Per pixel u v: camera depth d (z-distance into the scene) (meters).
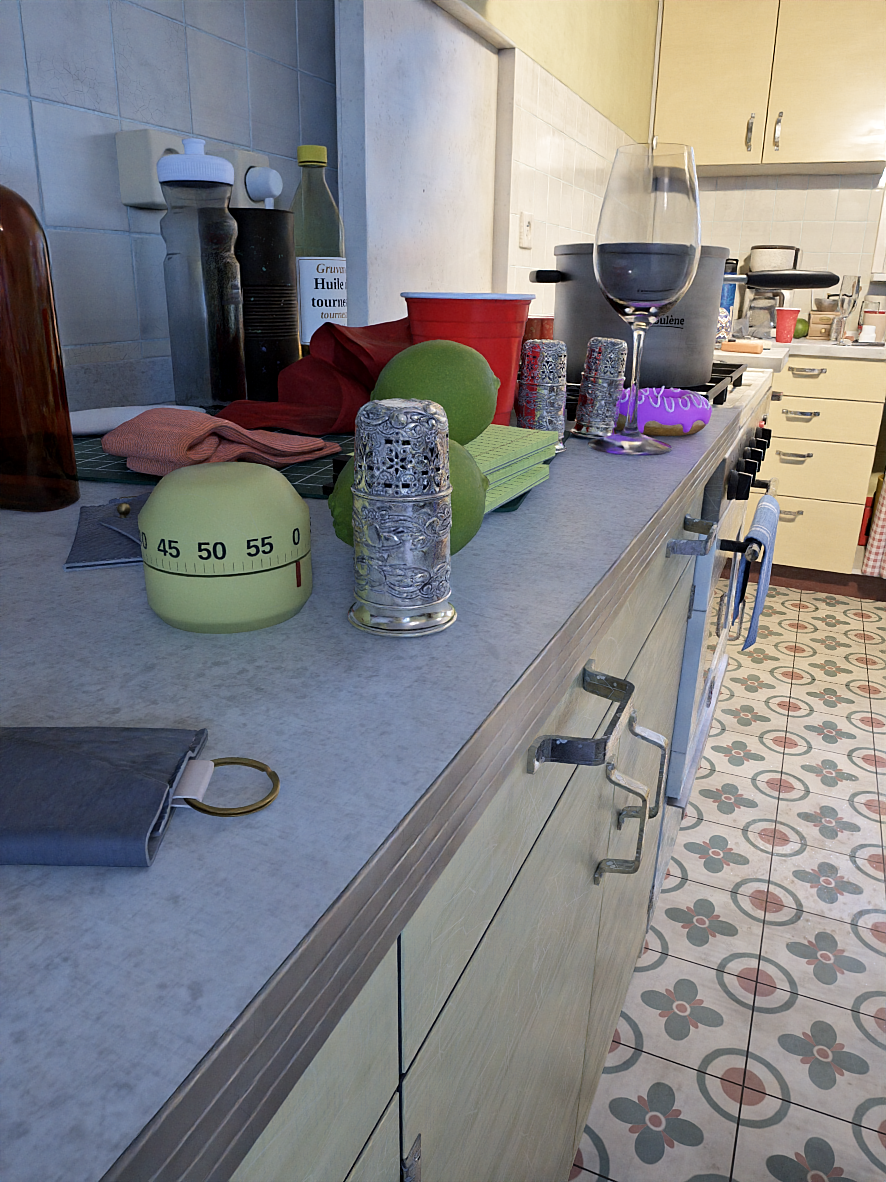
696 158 2.826
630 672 0.675
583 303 1.023
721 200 3.107
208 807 0.199
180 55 0.869
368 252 1.082
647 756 0.874
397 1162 0.328
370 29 1.058
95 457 0.604
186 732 0.232
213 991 0.150
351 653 0.292
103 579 0.362
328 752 0.230
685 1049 1.139
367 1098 0.286
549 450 0.516
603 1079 1.094
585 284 1.014
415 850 0.208
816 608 2.772
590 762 0.422
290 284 0.861
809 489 2.771
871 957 1.300
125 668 0.278
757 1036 1.159
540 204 1.976
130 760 0.213
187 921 0.167
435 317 0.548
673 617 0.889
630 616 0.630
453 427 0.446
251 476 0.305
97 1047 0.138
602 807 0.654
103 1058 0.136
